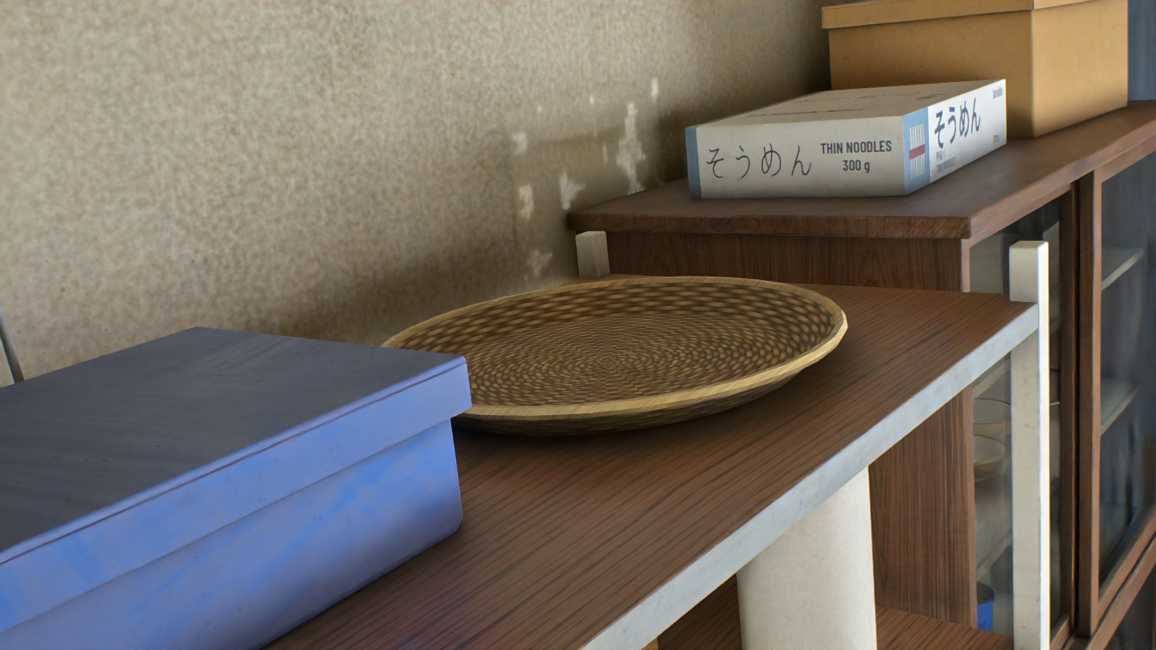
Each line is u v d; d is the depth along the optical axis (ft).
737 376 2.429
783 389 2.356
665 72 4.263
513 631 1.520
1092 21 4.619
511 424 2.206
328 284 3.115
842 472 2.011
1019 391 2.859
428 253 3.394
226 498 1.455
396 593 1.664
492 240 3.604
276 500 1.519
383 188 3.239
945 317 2.738
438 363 1.763
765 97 4.837
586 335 2.891
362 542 1.667
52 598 1.277
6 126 2.422
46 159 2.494
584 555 1.715
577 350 2.764
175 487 1.397
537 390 2.489
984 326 2.632
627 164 4.120
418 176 3.341
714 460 2.023
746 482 1.914
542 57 3.725
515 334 2.979
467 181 3.499
